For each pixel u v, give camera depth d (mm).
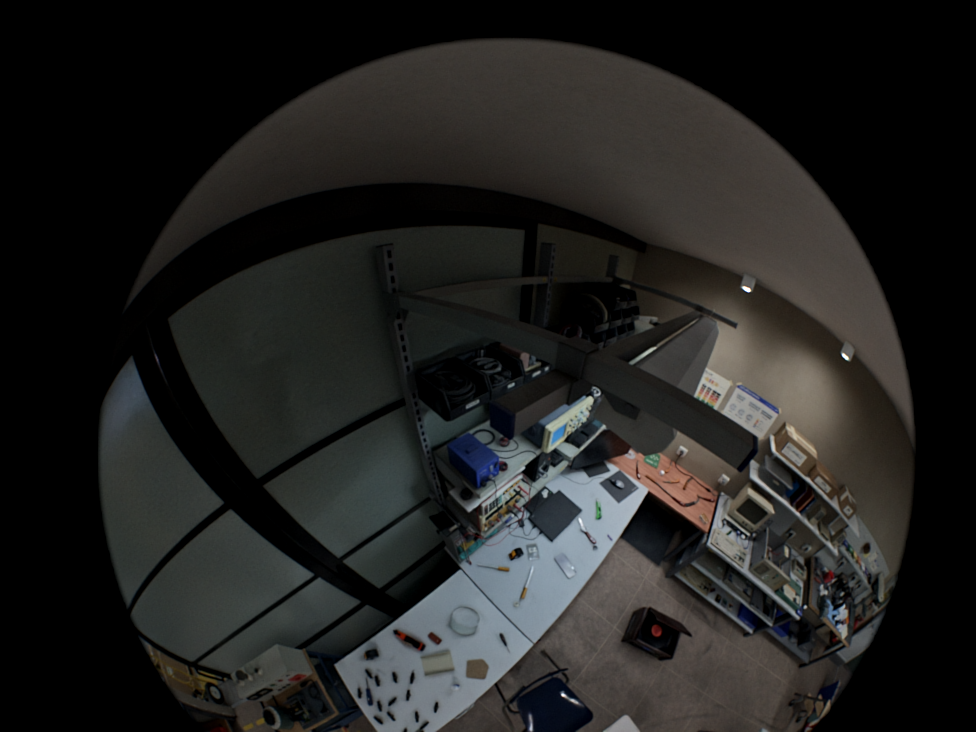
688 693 1231
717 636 1544
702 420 197
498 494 973
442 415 711
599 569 2143
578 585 1389
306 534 762
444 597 1312
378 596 1358
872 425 490
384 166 259
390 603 1520
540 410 260
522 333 311
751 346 1211
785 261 288
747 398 1402
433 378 729
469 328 383
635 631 1556
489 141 213
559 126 152
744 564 1346
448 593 1331
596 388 1522
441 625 1197
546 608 1292
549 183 440
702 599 1838
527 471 1285
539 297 976
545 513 1709
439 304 412
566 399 293
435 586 1948
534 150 244
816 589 931
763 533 1395
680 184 231
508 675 1506
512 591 1361
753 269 628
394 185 380
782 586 1110
